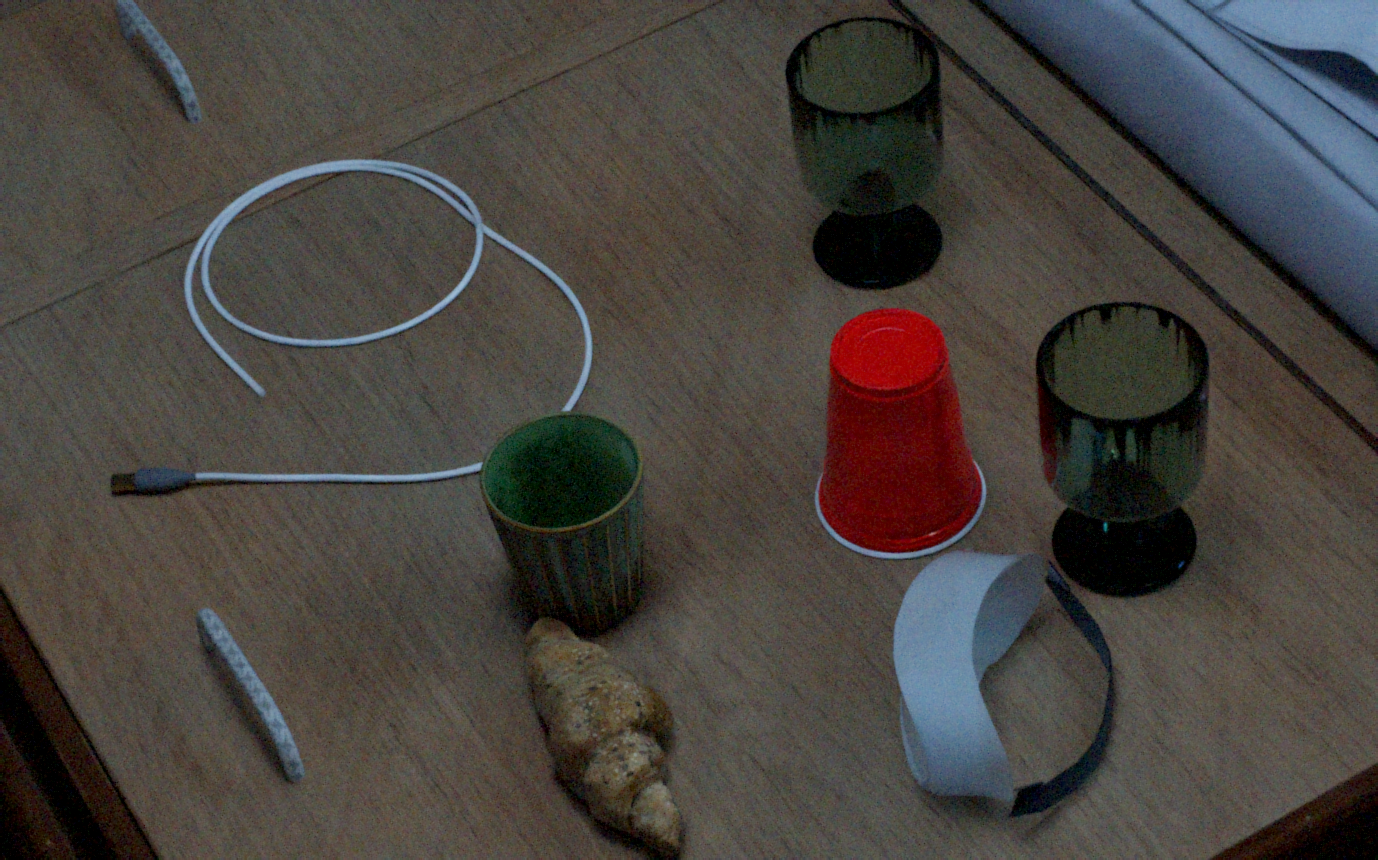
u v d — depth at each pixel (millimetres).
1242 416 1752
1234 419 1751
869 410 1645
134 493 1803
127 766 1662
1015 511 1721
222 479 1795
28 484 1817
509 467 1670
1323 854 1485
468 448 1799
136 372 1873
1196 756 1592
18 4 2139
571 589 1654
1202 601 1663
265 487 1795
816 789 1603
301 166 1989
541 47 2046
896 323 1671
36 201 1993
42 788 1775
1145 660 1639
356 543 1757
